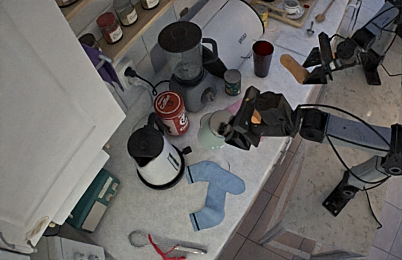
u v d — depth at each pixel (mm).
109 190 991
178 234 955
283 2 1316
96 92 514
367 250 822
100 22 775
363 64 1167
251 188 1000
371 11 2554
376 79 1122
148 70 1212
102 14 791
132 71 1017
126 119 1193
